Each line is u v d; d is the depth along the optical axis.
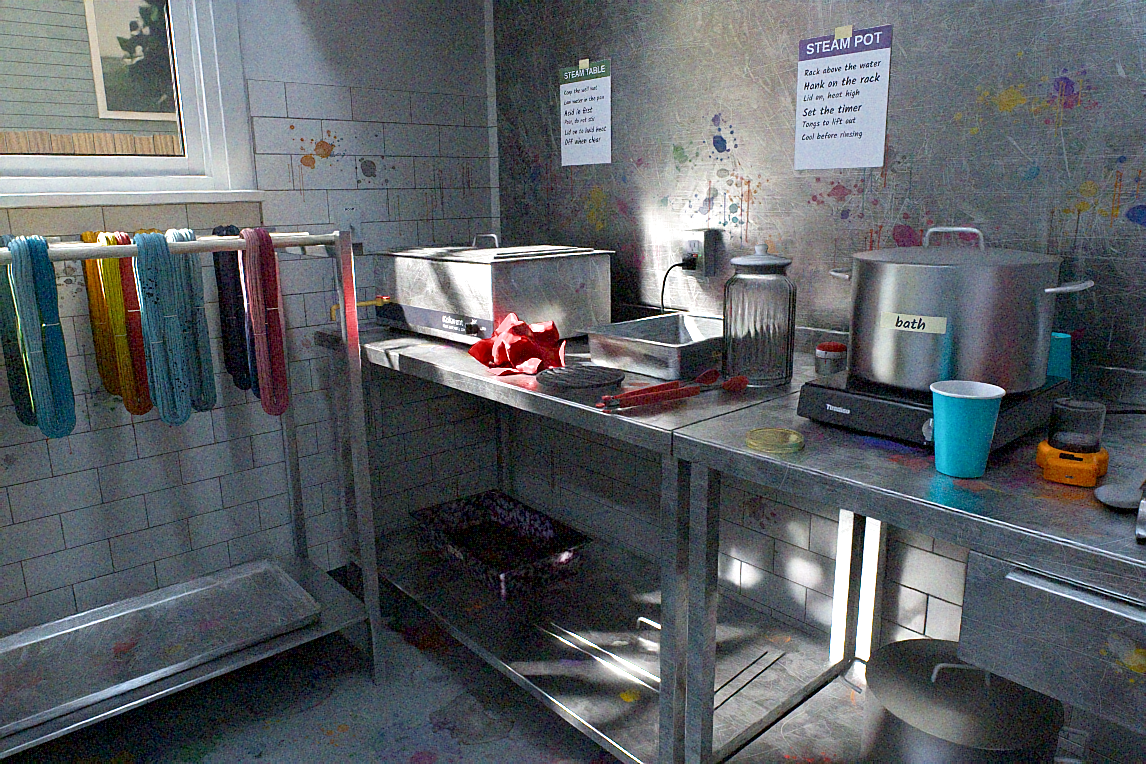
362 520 1.975
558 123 2.371
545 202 2.477
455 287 1.950
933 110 1.535
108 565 2.083
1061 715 1.244
